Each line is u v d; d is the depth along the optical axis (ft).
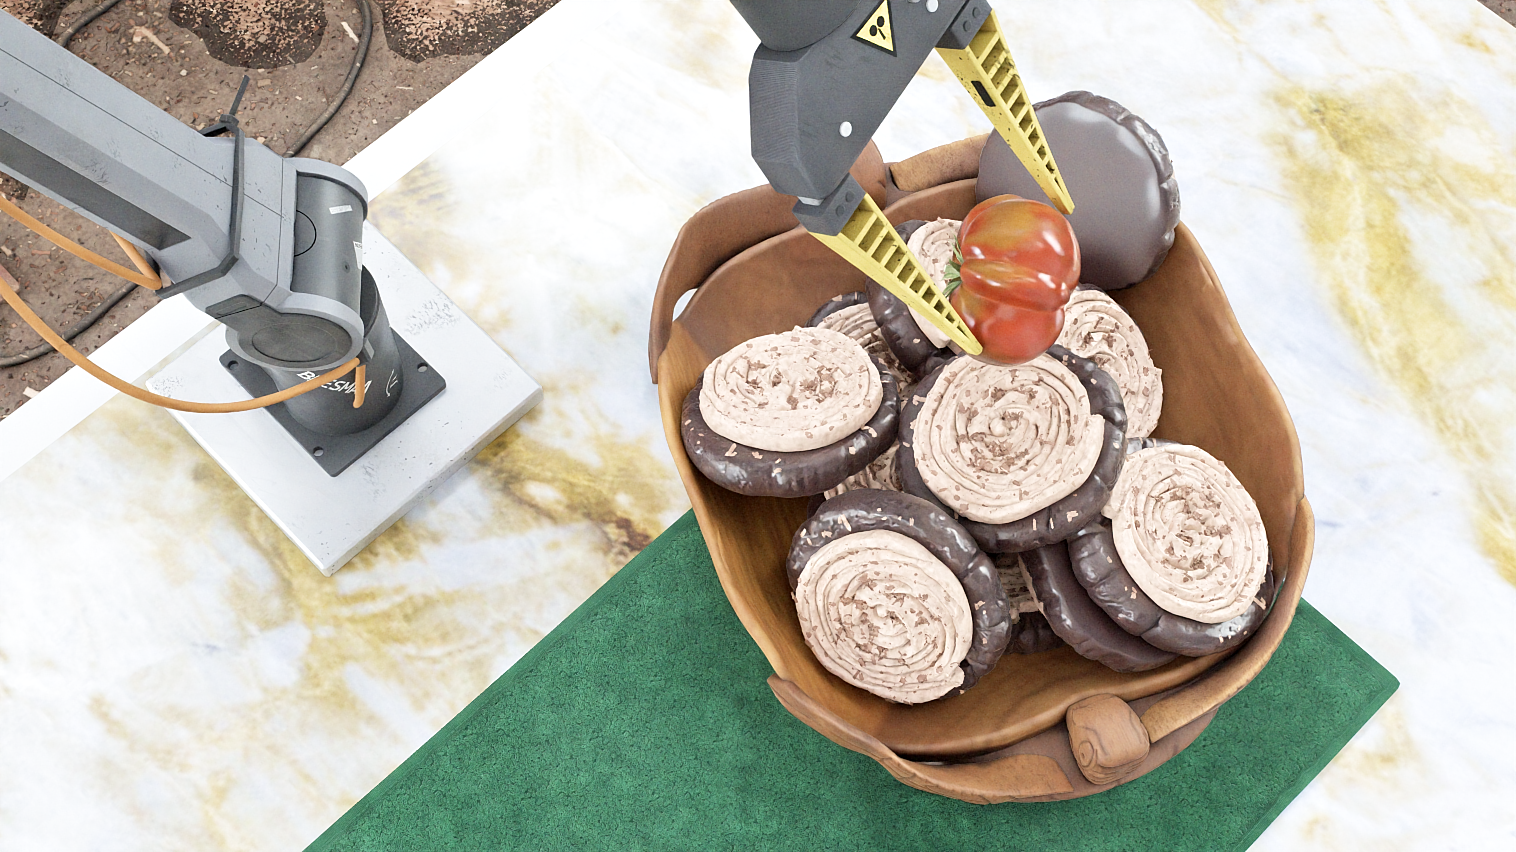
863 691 3.152
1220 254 3.660
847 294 3.408
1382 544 3.414
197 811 3.190
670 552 3.378
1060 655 3.189
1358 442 3.497
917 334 3.219
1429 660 3.325
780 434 3.043
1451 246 3.673
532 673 3.282
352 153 7.090
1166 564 2.993
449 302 3.544
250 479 3.391
